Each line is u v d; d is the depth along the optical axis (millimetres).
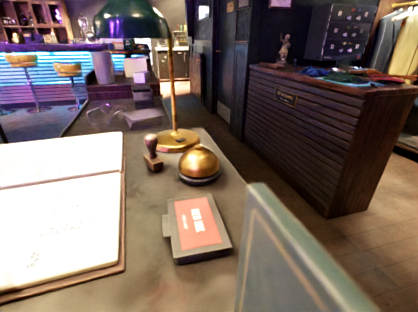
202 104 4355
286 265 112
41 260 258
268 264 130
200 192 396
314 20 2301
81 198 358
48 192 371
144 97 1127
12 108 4111
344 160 1370
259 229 136
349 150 1343
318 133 1546
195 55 4173
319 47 2281
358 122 1261
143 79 1463
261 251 137
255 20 2208
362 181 1513
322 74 1696
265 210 126
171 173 452
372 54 2543
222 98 3490
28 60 3535
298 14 2295
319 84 1475
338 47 2284
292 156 1860
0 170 426
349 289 84
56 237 288
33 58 3595
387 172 2169
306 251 99
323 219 1604
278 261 119
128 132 860
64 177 409
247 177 2087
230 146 2686
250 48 2316
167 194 391
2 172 419
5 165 442
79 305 229
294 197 1825
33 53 3936
